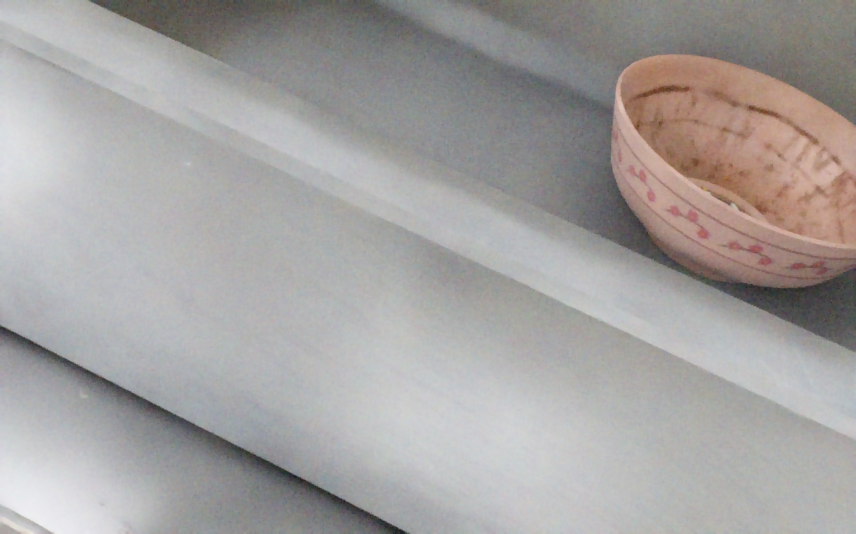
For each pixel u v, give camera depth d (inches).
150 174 7.68
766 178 17.96
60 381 10.92
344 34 19.29
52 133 7.85
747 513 7.55
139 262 8.73
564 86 20.22
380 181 5.98
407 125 17.24
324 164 5.95
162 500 10.11
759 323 5.95
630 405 7.20
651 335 5.68
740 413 6.74
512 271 5.80
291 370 8.98
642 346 6.67
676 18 18.81
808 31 18.07
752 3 18.16
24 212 8.96
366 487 10.06
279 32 18.56
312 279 7.78
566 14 19.54
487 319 7.19
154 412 10.96
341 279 7.61
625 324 5.71
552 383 7.41
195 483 10.38
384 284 7.42
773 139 17.96
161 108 6.10
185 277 8.58
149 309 9.28
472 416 8.23
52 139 7.91
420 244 6.90
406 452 9.17
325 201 7.00
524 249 5.85
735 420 6.82
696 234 14.24
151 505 10.03
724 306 5.99
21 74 7.46
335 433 9.50
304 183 6.96
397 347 7.96
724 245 14.06
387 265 7.23
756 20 18.30
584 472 8.11
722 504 7.60
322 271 7.64
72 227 8.79
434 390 8.19
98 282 9.32
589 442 7.77
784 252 13.71
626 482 7.95
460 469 8.96
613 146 15.70
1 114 7.96
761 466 7.06
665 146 17.86
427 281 7.17
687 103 17.86
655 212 14.69
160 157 7.46
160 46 6.47
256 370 9.26
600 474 8.03
